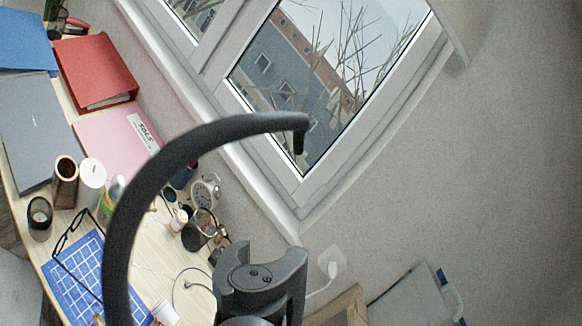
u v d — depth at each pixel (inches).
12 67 16.28
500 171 16.49
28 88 18.25
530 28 11.28
